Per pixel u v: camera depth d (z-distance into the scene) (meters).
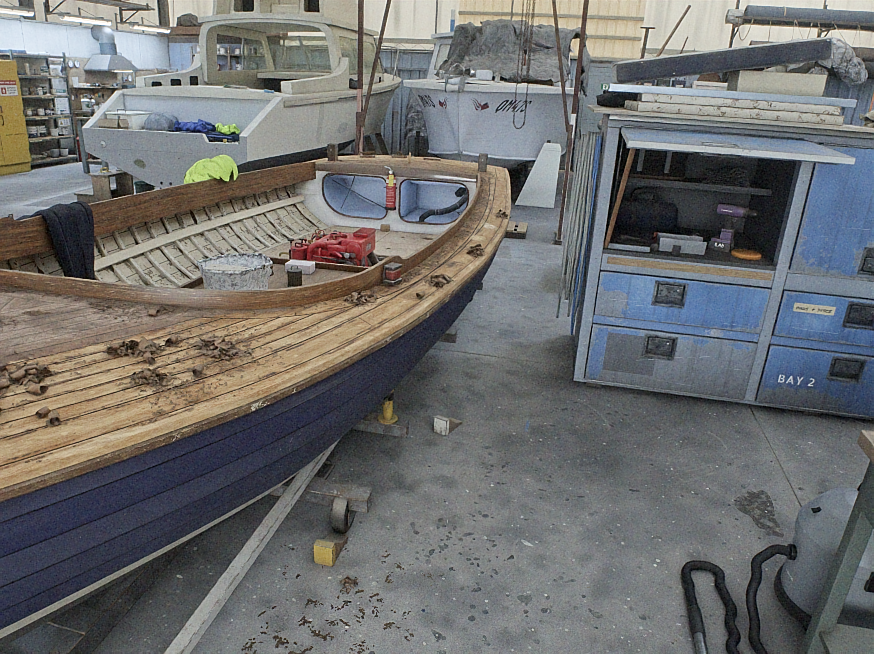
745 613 2.042
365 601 2.035
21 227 2.560
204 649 1.826
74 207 2.832
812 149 2.528
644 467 2.842
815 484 2.760
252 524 2.362
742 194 3.799
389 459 2.818
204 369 1.386
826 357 3.195
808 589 1.917
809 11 10.707
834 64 10.334
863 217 2.931
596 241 3.273
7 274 1.762
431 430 3.071
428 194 5.714
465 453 2.892
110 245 3.339
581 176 3.482
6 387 1.216
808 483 2.766
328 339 1.622
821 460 2.950
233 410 1.297
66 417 1.150
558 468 2.808
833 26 10.754
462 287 2.315
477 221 3.264
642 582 2.164
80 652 1.641
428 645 1.882
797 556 1.963
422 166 5.068
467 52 8.788
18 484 1.005
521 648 1.885
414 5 12.988
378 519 2.426
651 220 3.699
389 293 2.016
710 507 2.579
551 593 2.102
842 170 2.883
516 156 8.590
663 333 3.347
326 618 1.961
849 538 1.597
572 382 3.644
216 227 4.190
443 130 8.086
